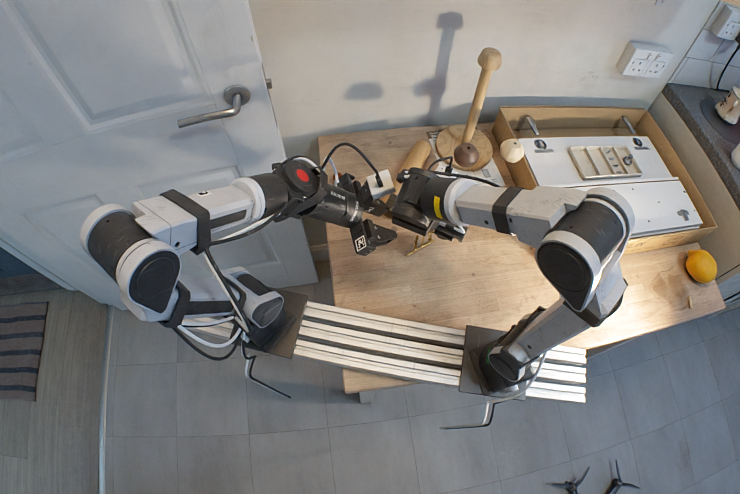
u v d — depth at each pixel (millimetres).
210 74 637
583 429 1278
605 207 304
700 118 811
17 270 1362
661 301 740
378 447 1289
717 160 759
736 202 717
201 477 1231
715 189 782
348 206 574
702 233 754
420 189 489
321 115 927
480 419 1323
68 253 1059
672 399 1297
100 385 1381
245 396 1378
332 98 882
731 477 1099
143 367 1423
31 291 1564
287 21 680
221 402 1366
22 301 1555
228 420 1334
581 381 643
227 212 398
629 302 742
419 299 761
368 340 699
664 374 1350
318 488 1223
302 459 1271
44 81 541
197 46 578
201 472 1240
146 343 1471
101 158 751
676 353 1388
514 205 359
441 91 897
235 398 1374
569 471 1208
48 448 1240
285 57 757
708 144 780
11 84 518
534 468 1226
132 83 610
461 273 785
